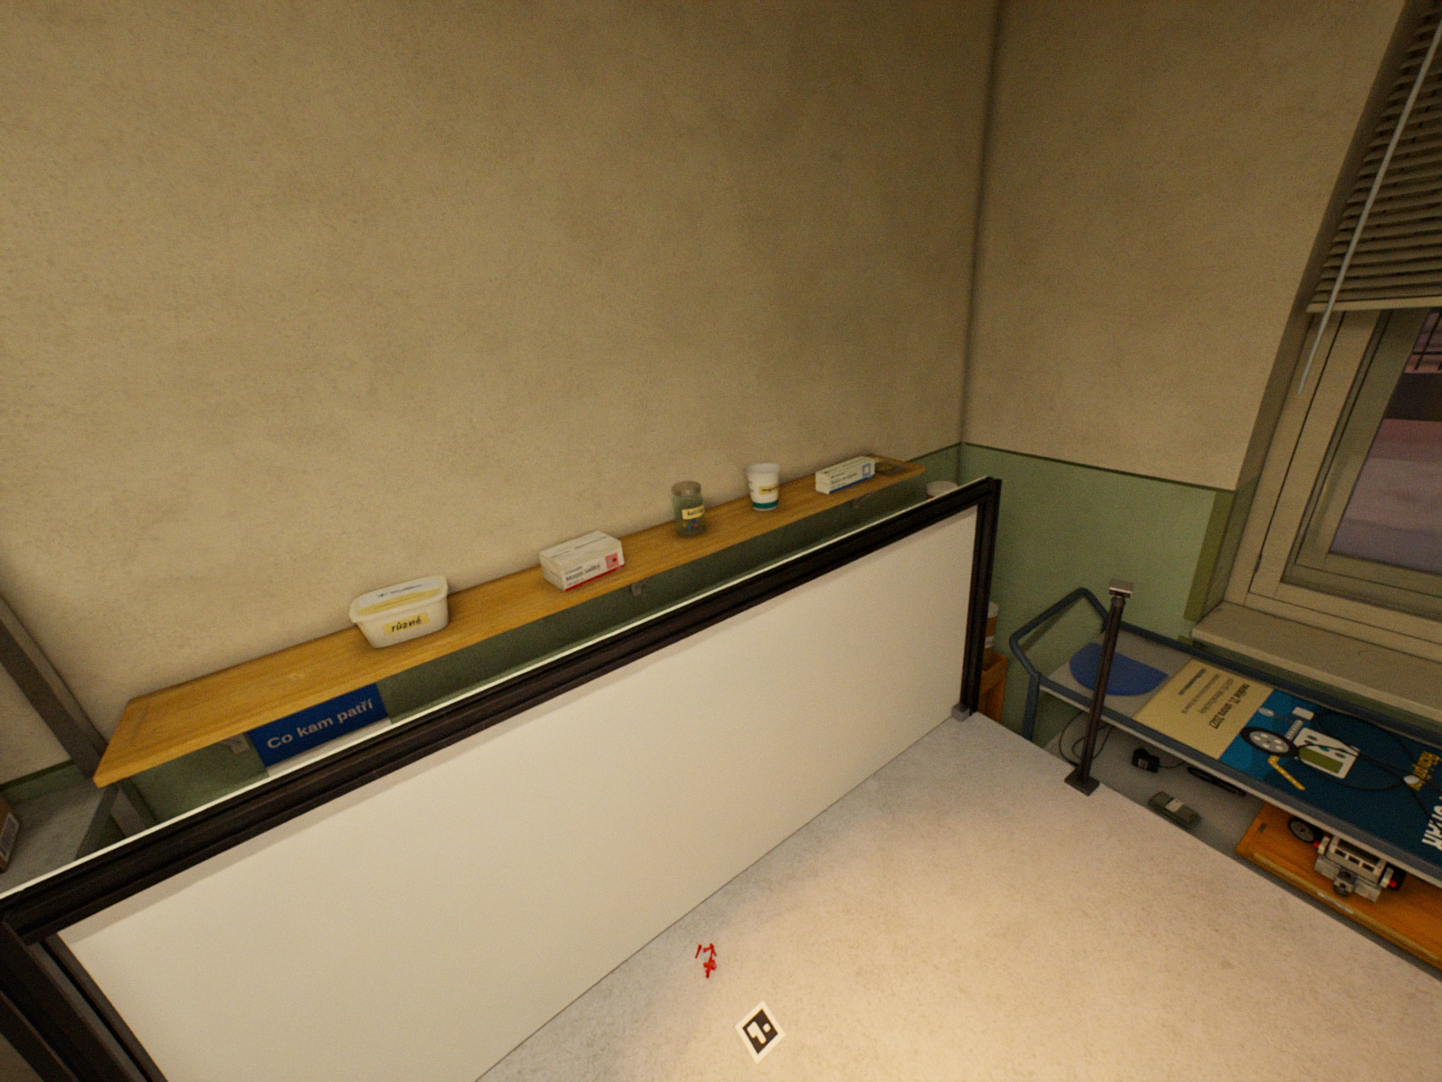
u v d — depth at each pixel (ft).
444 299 3.661
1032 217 6.018
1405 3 4.058
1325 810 4.208
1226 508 5.408
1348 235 4.541
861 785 5.055
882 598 4.501
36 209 2.717
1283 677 5.853
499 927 3.220
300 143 3.108
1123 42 5.109
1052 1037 3.389
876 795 4.946
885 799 4.902
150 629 3.294
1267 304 4.826
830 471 5.438
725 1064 3.370
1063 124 5.589
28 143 2.668
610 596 4.984
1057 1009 3.502
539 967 3.472
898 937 3.900
